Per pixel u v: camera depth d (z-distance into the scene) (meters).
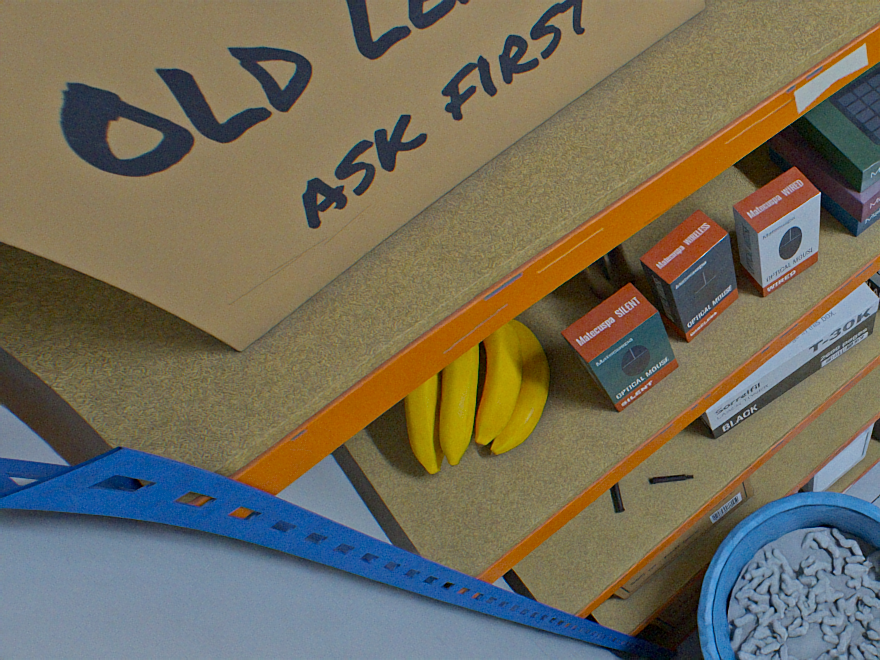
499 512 0.792
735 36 0.552
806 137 0.892
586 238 0.508
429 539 0.779
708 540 1.542
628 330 0.729
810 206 0.805
